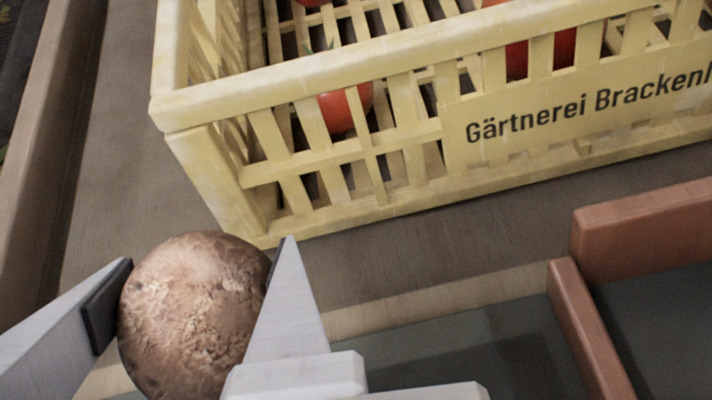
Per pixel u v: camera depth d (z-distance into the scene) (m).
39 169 0.399
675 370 0.264
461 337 0.291
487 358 0.283
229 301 0.165
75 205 0.408
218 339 0.161
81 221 0.398
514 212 0.338
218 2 0.399
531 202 0.339
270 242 0.337
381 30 0.457
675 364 0.266
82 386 0.325
